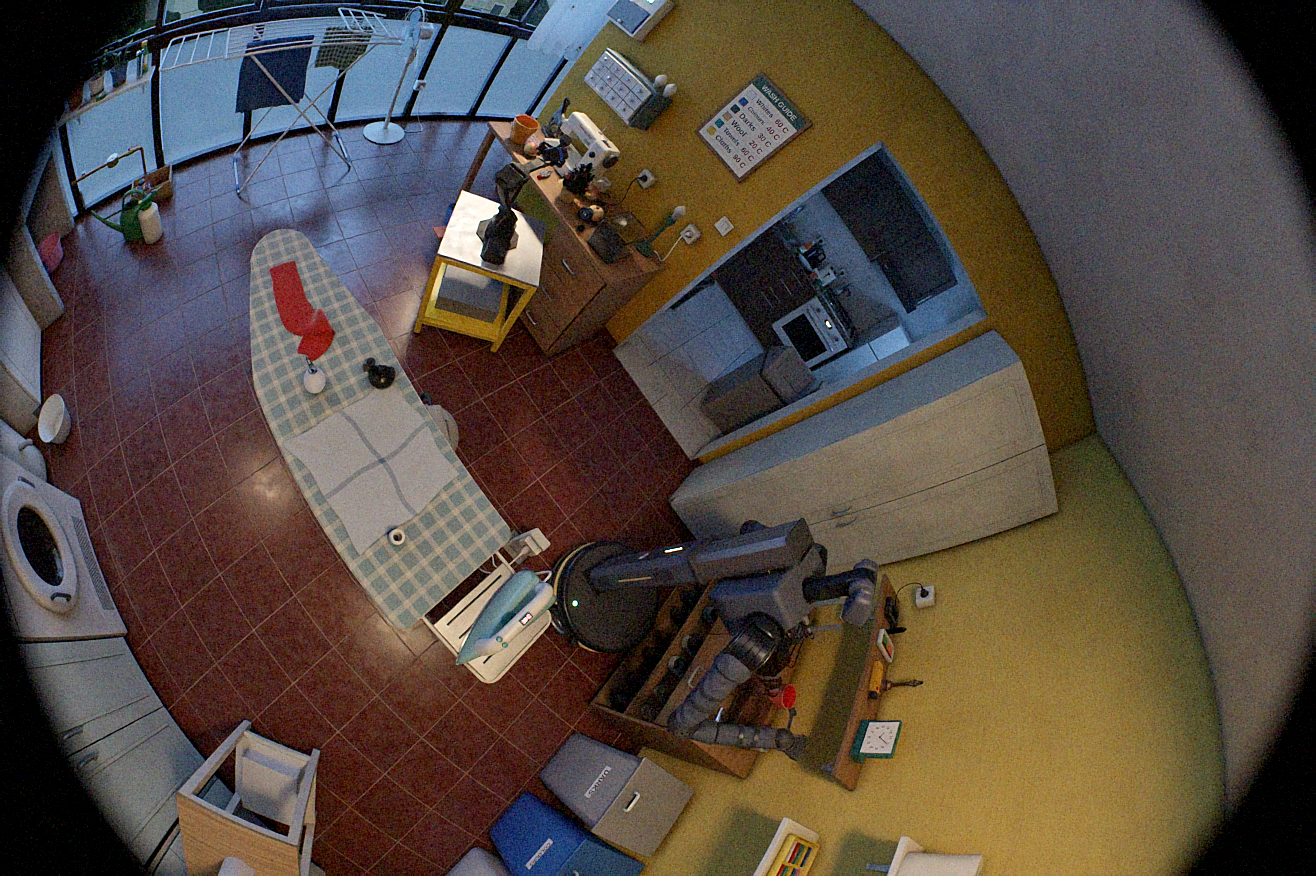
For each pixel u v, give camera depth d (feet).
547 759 4.300
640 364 8.976
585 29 6.822
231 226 3.192
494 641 2.074
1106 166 1.128
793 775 3.320
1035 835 0.907
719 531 7.269
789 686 4.372
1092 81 0.682
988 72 1.789
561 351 7.550
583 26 6.539
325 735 2.516
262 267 1.879
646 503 7.580
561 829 2.884
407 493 2.395
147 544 1.570
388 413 2.477
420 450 2.570
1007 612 3.247
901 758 2.690
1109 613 2.004
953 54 2.080
